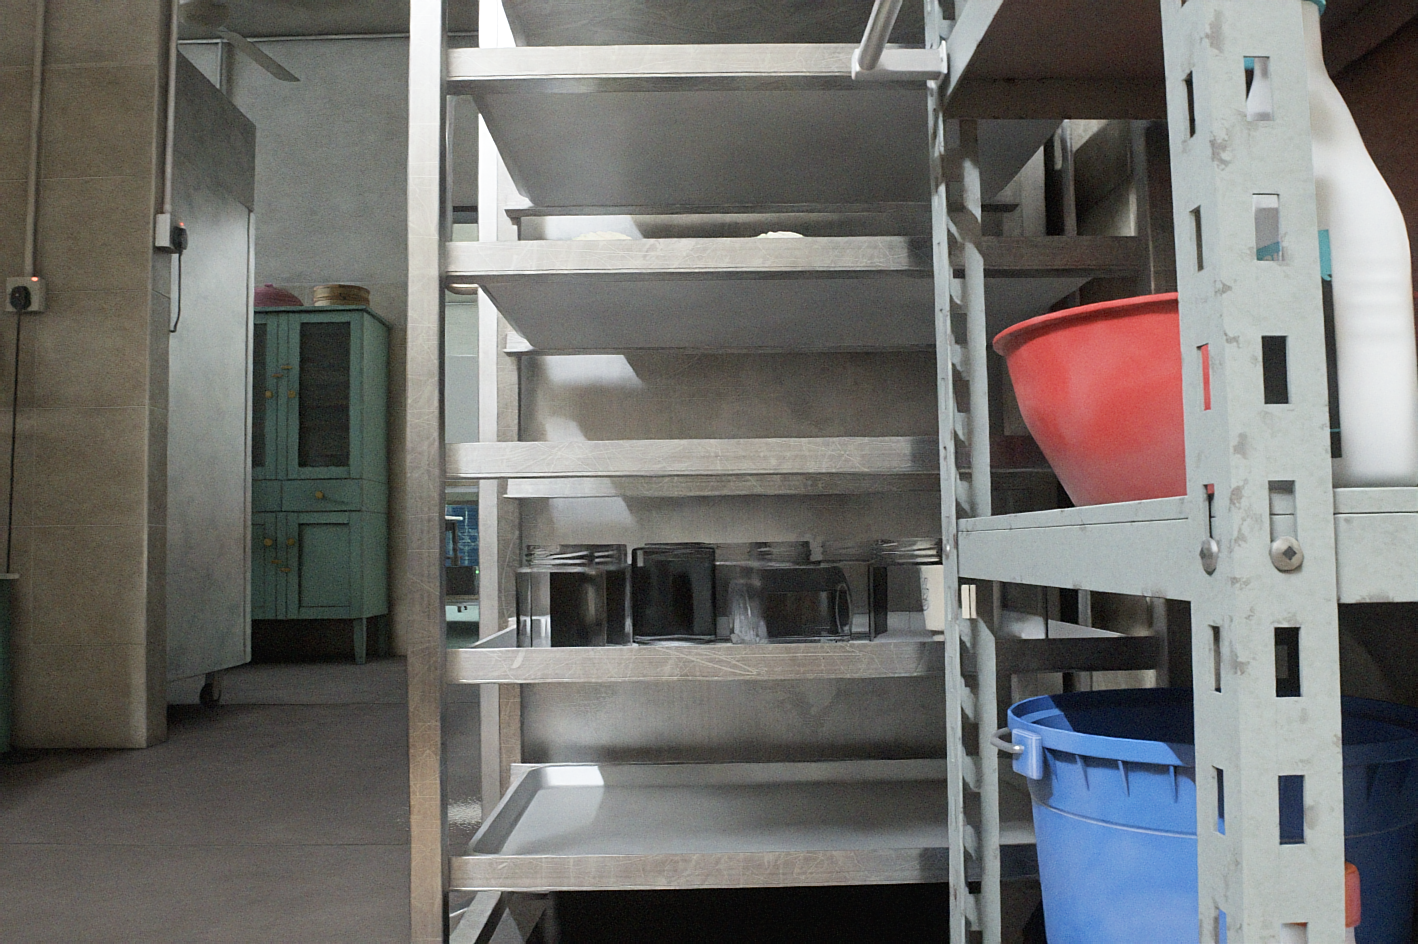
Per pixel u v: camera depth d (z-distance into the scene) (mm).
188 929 1460
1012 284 986
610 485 1289
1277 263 395
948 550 824
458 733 3068
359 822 2058
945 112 861
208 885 1660
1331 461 428
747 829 1052
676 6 1146
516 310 1063
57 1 2964
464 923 1027
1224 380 394
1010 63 835
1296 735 385
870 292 1011
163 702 2951
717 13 1163
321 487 4989
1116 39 794
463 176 5548
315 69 5570
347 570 4977
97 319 2909
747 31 1206
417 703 865
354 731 3115
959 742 804
